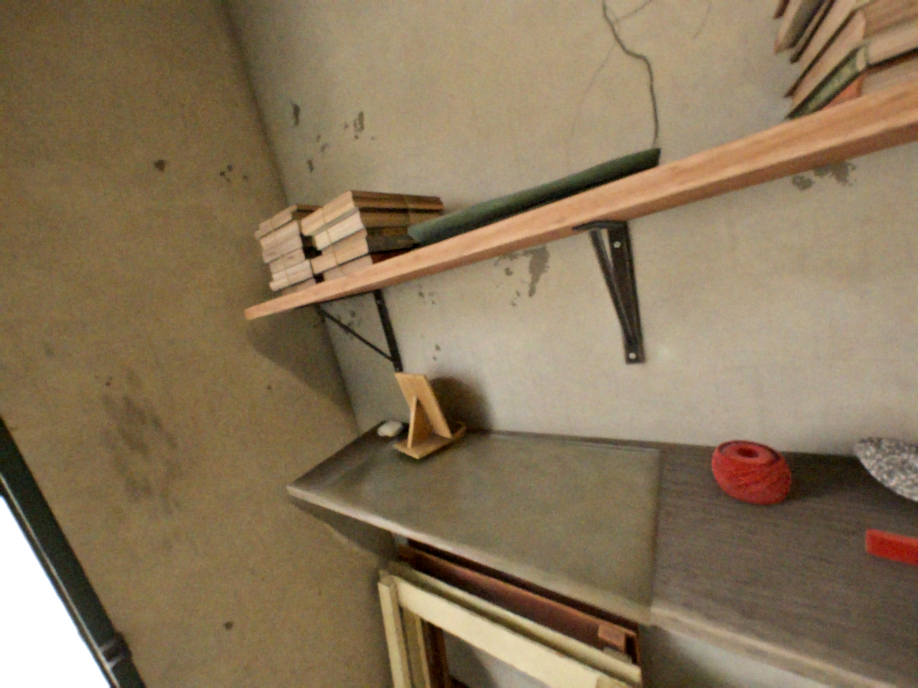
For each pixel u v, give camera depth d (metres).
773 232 0.415
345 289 0.490
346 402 1.029
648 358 0.536
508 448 0.653
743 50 0.386
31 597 2.435
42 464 0.540
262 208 0.868
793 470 0.432
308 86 0.762
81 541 0.567
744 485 0.396
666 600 0.318
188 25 0.765
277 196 0.904
